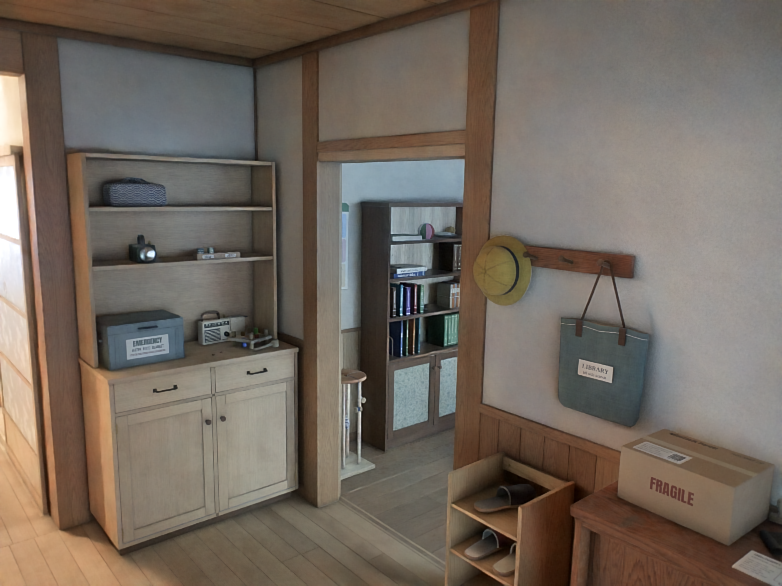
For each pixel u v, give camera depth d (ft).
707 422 6.066
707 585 5.026
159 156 10.153
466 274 8.237
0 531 10.704
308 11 8.548
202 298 11.825
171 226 11.250
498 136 7.667
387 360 13.924
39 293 10.156
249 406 11.077
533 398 7.642
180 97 11.103
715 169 5.788
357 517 11.386
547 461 7.549
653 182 6.245
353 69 9.684
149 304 11.188
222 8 8.484
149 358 10.231
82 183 9.453
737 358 5.799
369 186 14.125
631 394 6.435
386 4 8.158
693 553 4.977
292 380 11.571
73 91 9.991
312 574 9.676
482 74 7.714
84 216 9.538
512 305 7.752
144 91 10.693
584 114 6.753
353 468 13.200
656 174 6.214
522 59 7.292
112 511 9.922
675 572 5.222
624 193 6.490
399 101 8.959
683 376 6.202
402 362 14.239
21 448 12.481
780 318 5.495
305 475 11.890
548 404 7.480
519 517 6.643
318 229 10.826
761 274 5.577
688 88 5.902
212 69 11.408
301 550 10.314
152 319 10.284
